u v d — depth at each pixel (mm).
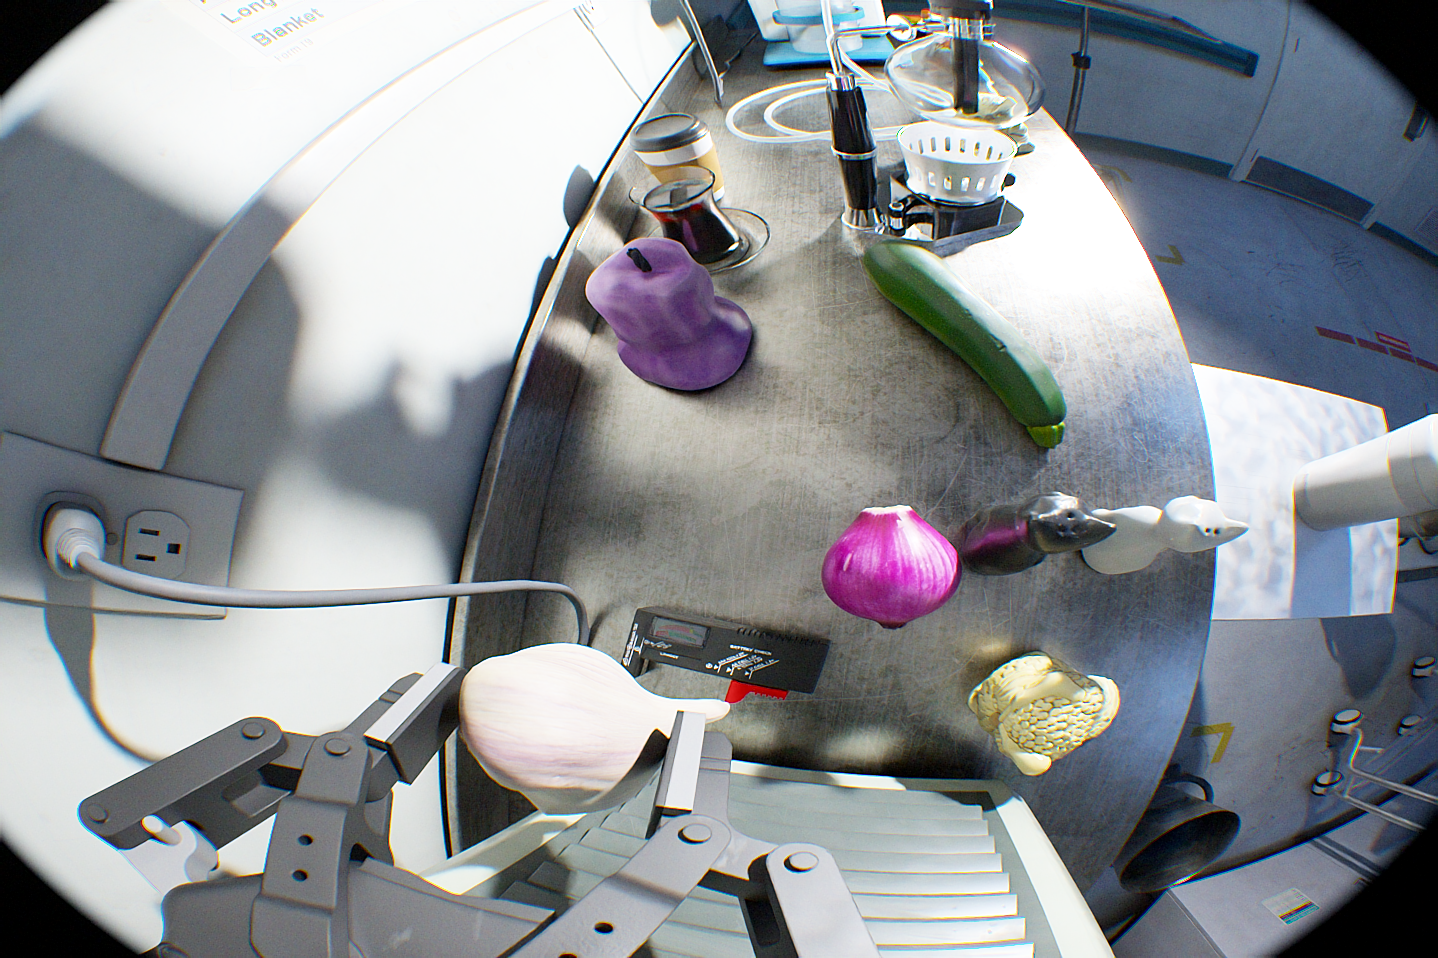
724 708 128
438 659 271
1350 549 243
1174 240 1063
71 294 71
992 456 281
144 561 111
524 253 321
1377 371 701
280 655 170
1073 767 203
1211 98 644
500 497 304
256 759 55
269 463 174
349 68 128
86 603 84
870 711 254
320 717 181
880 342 322
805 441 315
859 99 207
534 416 331
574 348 367
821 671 252
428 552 271
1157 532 176
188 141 83
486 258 286
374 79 147
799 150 408
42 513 68
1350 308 770
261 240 133
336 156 146
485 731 85
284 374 176
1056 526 165
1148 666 212
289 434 183
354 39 115
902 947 61
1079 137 1197
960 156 303
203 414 141
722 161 428
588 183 374
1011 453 278
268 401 170
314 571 196
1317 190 743
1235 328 944
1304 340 846
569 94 308
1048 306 297
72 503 80
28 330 58
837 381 322
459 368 284
